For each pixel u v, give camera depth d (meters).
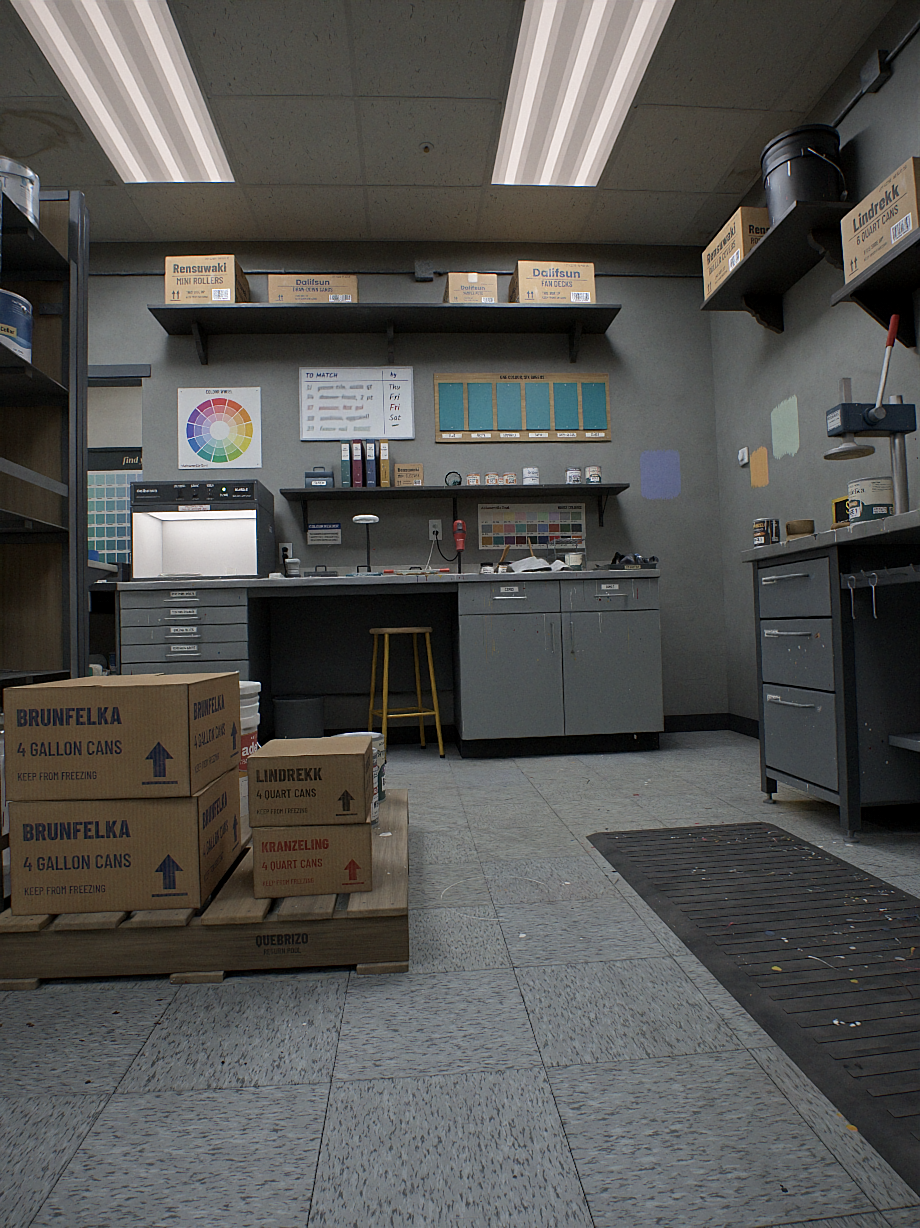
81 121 2.958
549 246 4.092
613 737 3.495
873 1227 0.693
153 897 1.306
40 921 1.259
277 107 2.946
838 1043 0.999
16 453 1.813
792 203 2.739
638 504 4.074
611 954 1.337
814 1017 1.070
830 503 3.020
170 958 1.272
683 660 4.061
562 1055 1.021
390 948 1.301
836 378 2.944
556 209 3.766
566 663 3.417
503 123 3.091
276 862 1.360
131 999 1.209
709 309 3.484
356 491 3.729
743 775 2.855
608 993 1.194
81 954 1.261
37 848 1.291
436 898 1.651
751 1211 0.724
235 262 3.654
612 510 4.062
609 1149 0.827
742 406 3.788
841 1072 0.932
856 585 1.890
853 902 1.502
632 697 3.434
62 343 1.816
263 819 1.366
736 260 3.129
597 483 3.822
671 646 4.059
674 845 1.952
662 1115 0.883
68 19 2.445
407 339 4.012
